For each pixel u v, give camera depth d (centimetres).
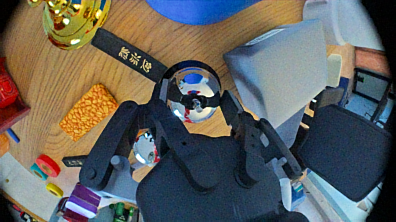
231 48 14.3
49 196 60.7
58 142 16.7
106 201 27.5
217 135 20.4
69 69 12.1
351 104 127.4
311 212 163.3
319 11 9.1
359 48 77.6
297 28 7.8
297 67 9.4
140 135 14.4
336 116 36.8
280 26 12.3
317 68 9.7
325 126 45.1
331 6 7.0
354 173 27.7
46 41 9.3
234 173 5.7
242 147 6.8
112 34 11.0
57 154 17.9
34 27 7.6
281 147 8.0
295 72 9.6
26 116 12.9
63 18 7.6
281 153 7.6
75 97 14.0
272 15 12.4
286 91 10.4
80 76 12.9
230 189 5.1
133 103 7.8
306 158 56.6
